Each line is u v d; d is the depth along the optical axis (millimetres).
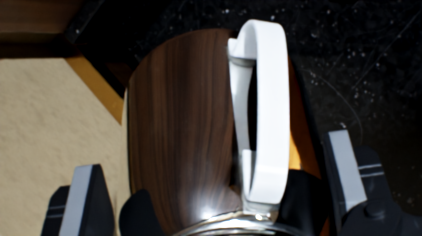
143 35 659
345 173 215
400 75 564
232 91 252
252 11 613
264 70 226
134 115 265
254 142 236
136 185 240
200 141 237
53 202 231
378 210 195
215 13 628
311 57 594
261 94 222
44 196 521
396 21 563
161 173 234
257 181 214
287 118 221
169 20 647
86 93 655
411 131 563
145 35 658
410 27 559
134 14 622
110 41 628
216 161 230
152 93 263
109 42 629
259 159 214
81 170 236
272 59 229
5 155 527
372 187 215
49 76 638
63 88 638
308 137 254
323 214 234
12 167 522
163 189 230
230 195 223
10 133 548
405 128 564
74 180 232
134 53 664
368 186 216
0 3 517
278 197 217
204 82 256
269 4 607
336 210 219
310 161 244
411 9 557
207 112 245
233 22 621
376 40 571
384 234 189
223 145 234
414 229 197
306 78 597
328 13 586
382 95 571
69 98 633
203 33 276
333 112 589
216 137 237
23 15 545
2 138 538
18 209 494
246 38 255
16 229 479
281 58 230
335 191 213
